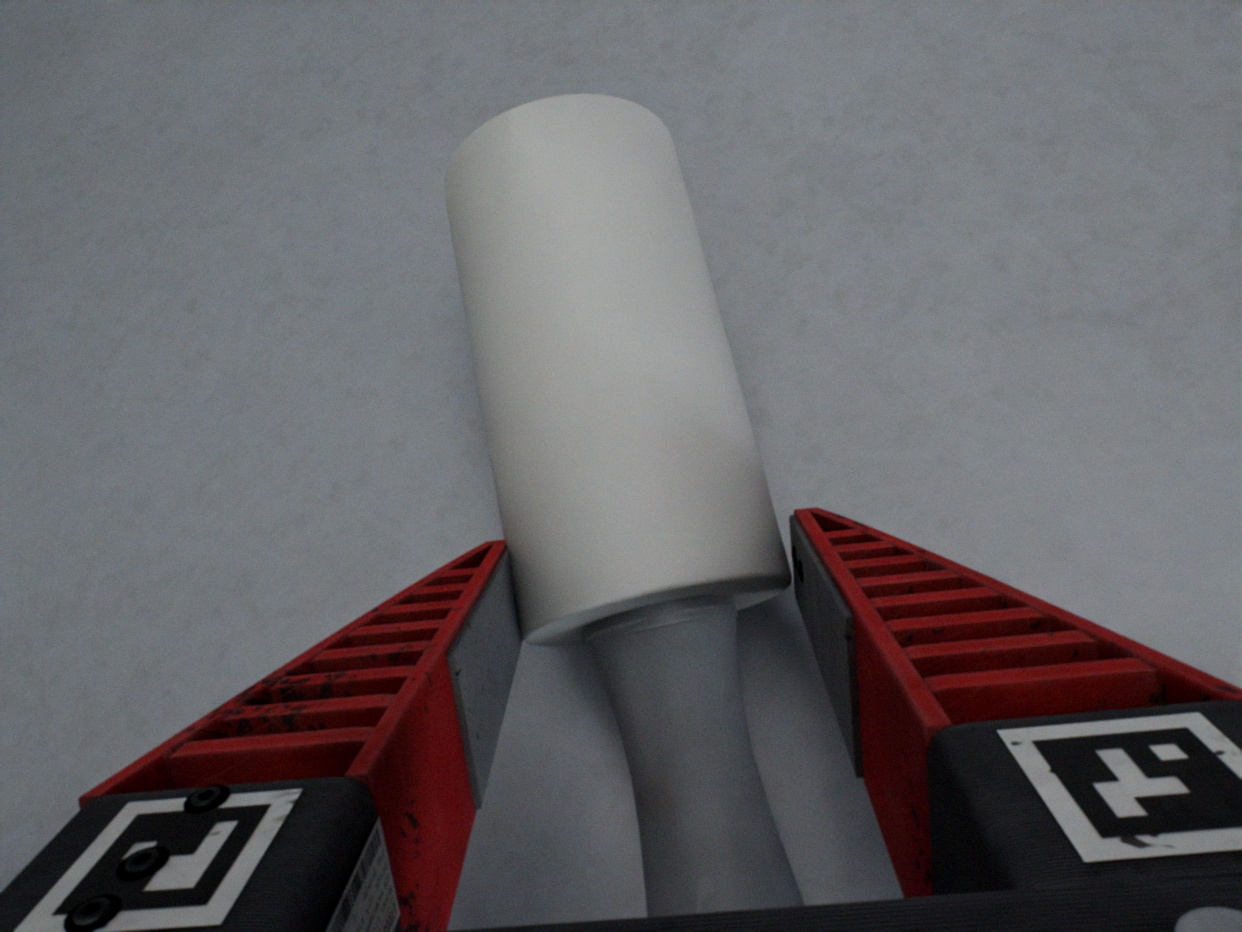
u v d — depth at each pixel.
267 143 0.303
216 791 0.090
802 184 0.240
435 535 0.226
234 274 0.282
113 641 0.239
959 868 0.080
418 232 0.269
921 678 0.097
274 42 0.324
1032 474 0.194
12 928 0.075
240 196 0.296
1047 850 0.069
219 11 0.341
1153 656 0.095
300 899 0.076
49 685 0.238
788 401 0.216
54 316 0.296
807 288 0.227
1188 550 0.180
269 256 0.281
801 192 0.239
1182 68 0.224
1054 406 0.198
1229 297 0.198
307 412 0.252
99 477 0.263
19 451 0.276
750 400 0.218
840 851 0.175
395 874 0.096
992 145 0.229
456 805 0.121
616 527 0.154
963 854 0.078
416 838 0.104
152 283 0.290
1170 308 0.200
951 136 0.233
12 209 0.326
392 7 0.315
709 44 0.268
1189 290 0.201
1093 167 0.219
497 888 0.188
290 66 0.316
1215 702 0.085
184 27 0.343
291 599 0.229
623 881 0.183
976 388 0.205
